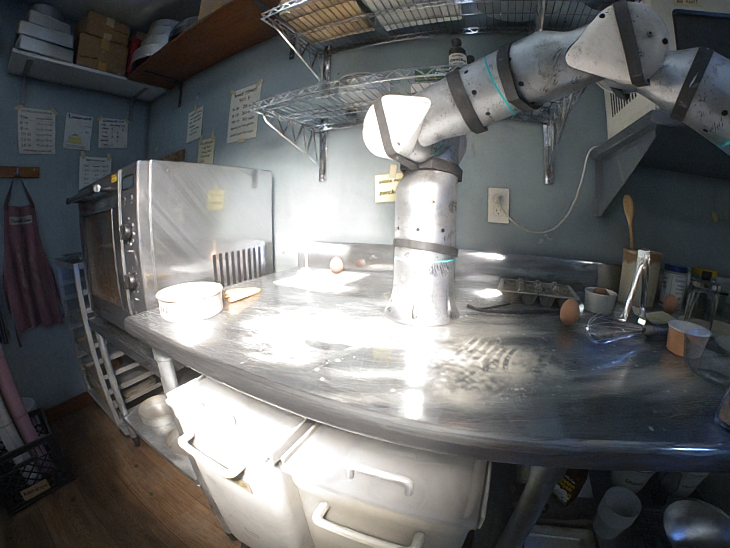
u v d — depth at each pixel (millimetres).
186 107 1378
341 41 986
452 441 277
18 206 877
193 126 1371
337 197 1127
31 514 565
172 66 1153
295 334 523
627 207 619
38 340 1031
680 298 595
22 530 501
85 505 692
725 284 599
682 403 245
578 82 289
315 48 934
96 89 1127
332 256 1131
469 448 272
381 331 547
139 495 830
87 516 653
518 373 382
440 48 865
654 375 319
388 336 525
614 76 240
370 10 738
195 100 1341
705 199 618
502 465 921
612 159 645
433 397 340
